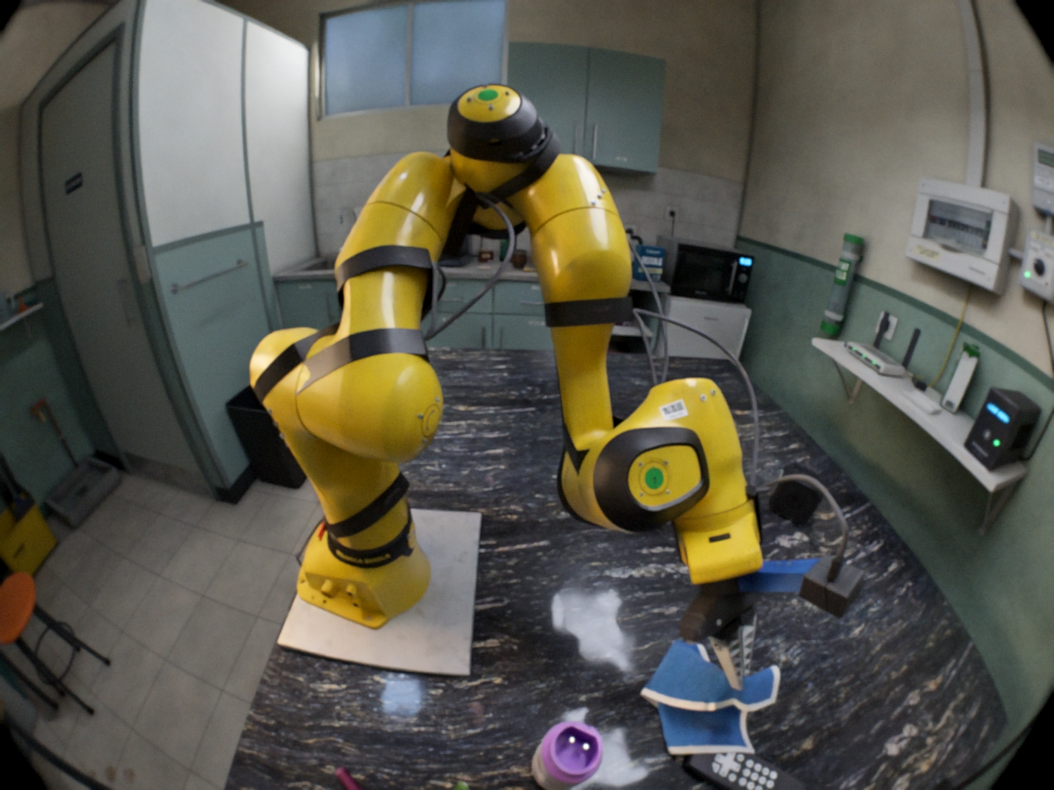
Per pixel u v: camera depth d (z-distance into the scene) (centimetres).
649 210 195.9
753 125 166.3
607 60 136.3
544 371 119.1
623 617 47.7
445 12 151.1
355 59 162.0
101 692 47.7
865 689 29.3
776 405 105.0
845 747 23.3
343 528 37.8
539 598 50.8
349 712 33.0
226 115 109.1
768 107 148.9
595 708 36.0
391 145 182.3
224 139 112.4
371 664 38.4
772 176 157.0
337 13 145.6
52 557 77.2
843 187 108.2
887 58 65.3
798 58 114.9
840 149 105.3
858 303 107.6
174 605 90.1
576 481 34.5
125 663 62.2
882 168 85.3
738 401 106.6
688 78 159.0
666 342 40.5
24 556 59.6
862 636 37.1
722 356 180.3
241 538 125.7
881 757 19.1
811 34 100.3
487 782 27.8
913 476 77.8
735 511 28.8
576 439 41.3
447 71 168.2
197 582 101.9
